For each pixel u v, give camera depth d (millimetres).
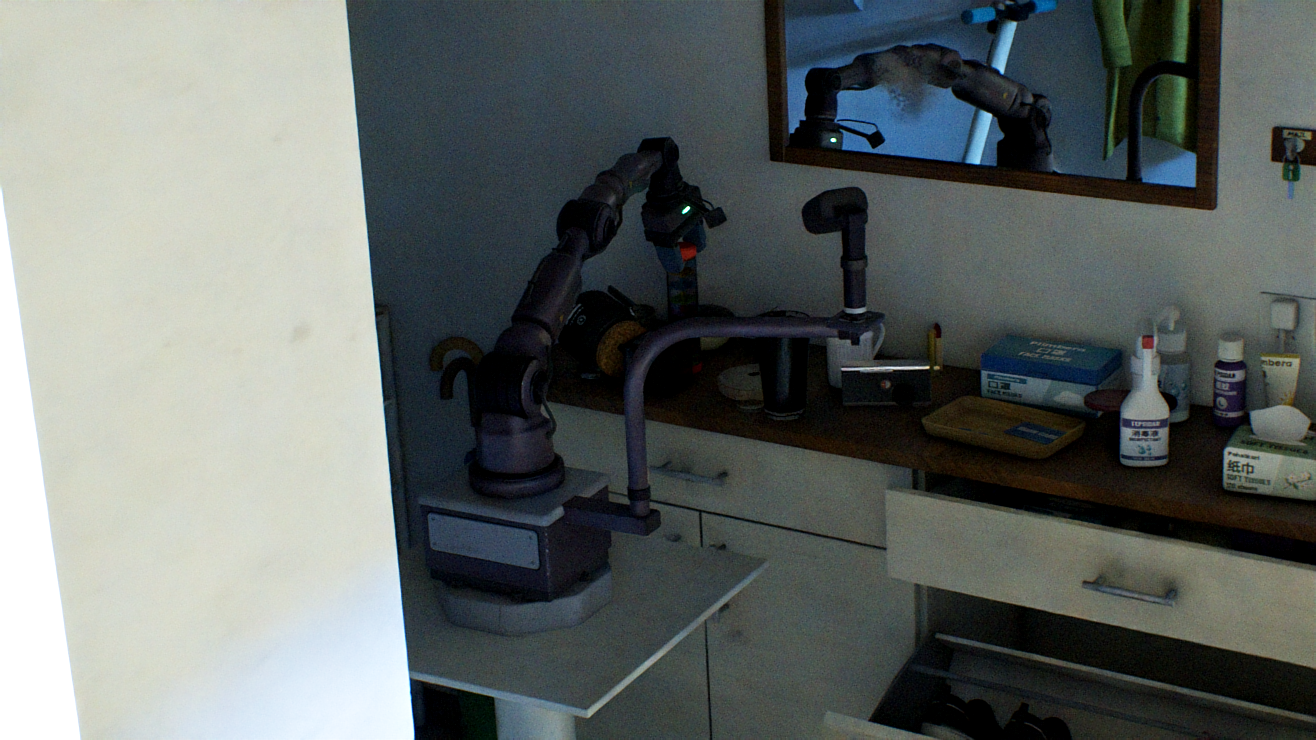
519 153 4163
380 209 4380
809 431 3555
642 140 3668
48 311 1277
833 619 3633
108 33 1286
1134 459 3354
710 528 3711
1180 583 3183
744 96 3873
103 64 1286
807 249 3894
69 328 1292
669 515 3748
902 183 3760
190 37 1338
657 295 4090
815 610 3646
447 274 4338
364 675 1549
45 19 1248
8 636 1349
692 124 3945
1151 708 3459
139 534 1358
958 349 3794
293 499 1466
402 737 1592
